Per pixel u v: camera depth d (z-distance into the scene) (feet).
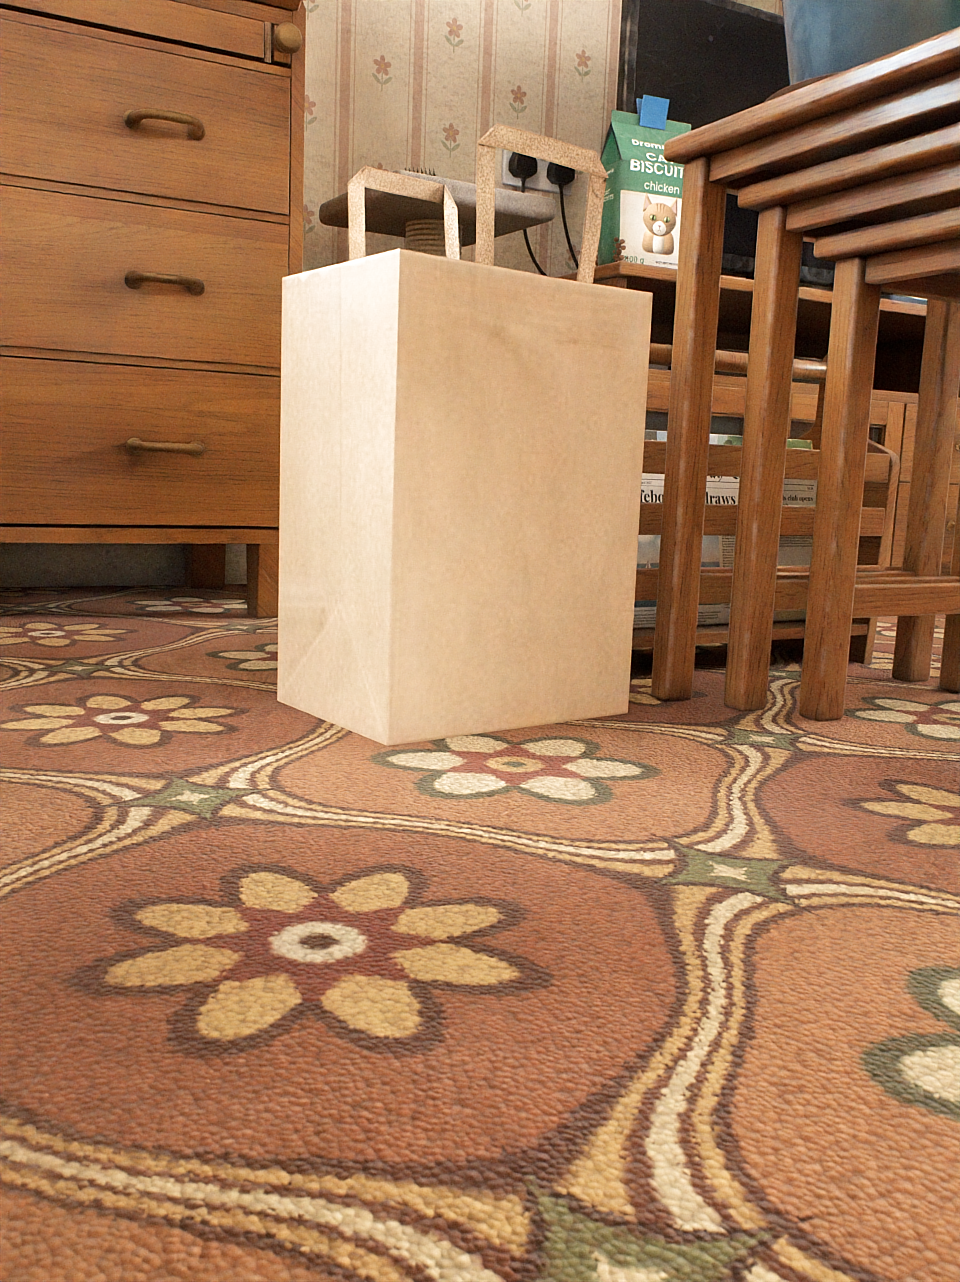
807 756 2.789
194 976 1.479
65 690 3.233
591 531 3.031
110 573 5.859
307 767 2.514
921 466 3.795
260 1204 1.030
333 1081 1.240
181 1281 0.930
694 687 3.649
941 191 2.630
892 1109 1.227
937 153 2.563
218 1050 1.296
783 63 6.428
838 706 3.208
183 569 6.033
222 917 1.673
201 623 4.651
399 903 1.752
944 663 3.757
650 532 3.598
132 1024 1.348
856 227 3.230
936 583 3.401
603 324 2.964
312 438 2.950
